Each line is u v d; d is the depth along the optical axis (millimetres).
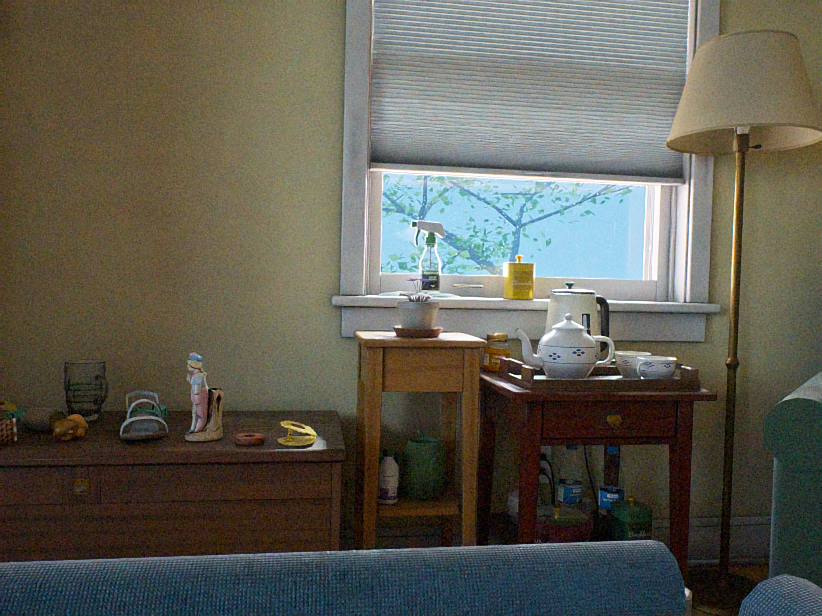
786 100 1675
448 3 1952
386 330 1862
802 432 1393
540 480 1995
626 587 279
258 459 1417
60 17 1775
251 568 266
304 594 260
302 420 1730
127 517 1393
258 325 1882
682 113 1818
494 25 1971
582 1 2006
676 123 1836
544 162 2009
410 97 1943
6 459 1343
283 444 1473
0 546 1359
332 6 1879
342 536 1929
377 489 1598
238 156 1857
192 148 1838
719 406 2102
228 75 1845
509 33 1983
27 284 1788
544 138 2005
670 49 2054
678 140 1984
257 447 1441
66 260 1800
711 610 1779
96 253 1811
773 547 1439
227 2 1837
